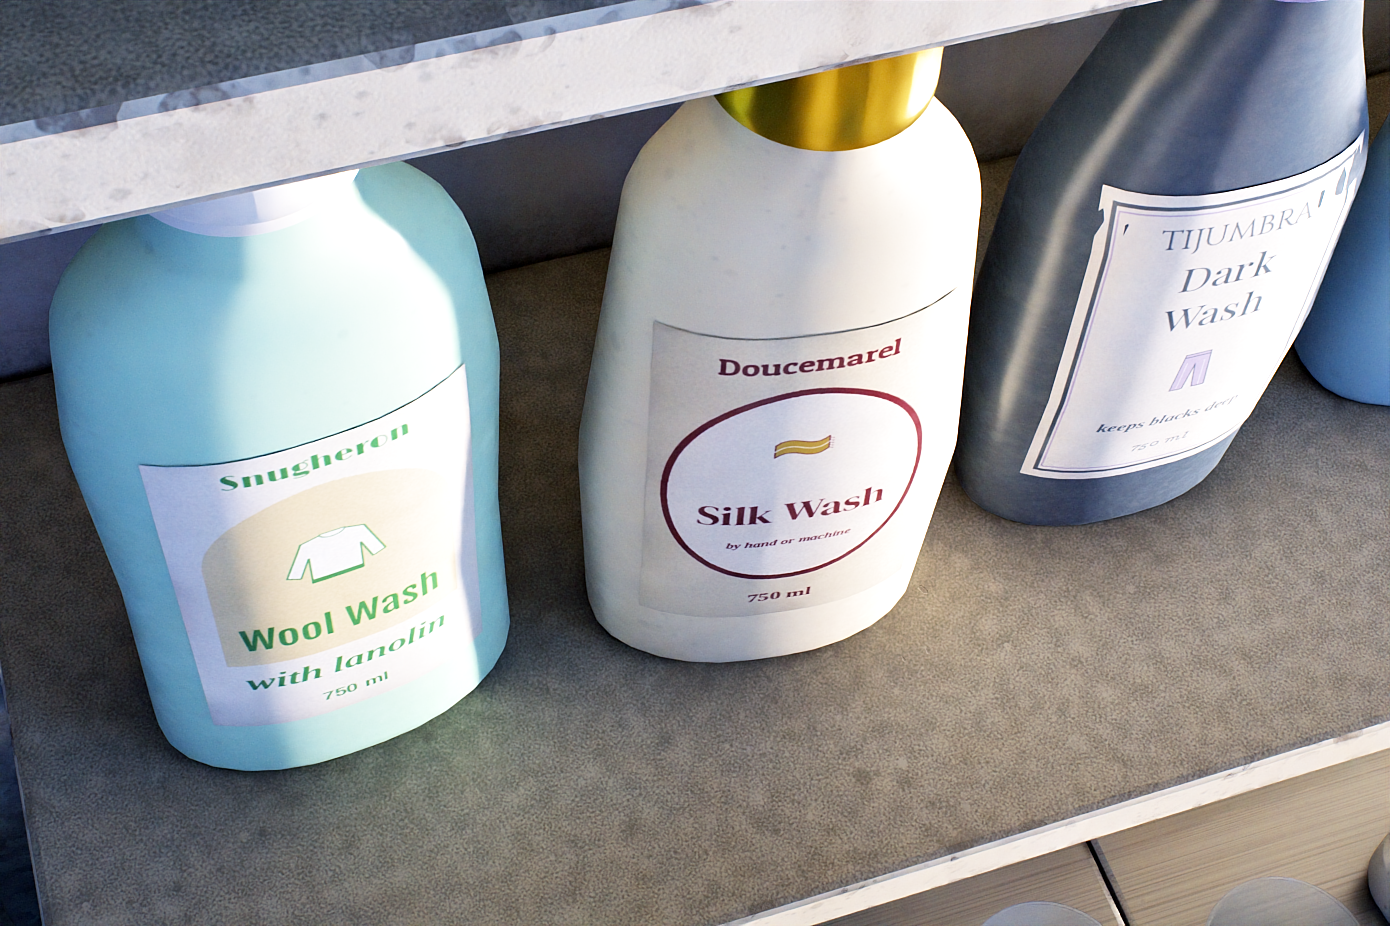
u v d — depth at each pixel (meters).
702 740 0.569
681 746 0.568
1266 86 0.476
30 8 0.258
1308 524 0.620
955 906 0.957
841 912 0.560
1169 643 0.594
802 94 0.408
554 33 0.265
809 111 0.411
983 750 0.572
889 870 0.551
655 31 0.270
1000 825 0.560
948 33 0.289
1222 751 0.576
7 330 0.612
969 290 0.489
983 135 0.689
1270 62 0.469
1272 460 0.632
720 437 0.492
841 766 0.567
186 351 0.416
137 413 0.426
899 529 0.544
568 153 0.630
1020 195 0.518
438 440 0.467
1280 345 0.564
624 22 0.267
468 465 0.486
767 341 0.465
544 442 0.622
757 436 0.492
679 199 0.442
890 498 0.527
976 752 0.571
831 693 0.579
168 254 0.406
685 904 0.542
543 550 0.601
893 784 0.565
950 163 0.449
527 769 0.561
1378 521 0.622
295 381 0.428
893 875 0.552
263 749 0.543
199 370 0.418
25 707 0.564
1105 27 0.665
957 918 0.954
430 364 0.447
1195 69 0.472
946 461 0.538
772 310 0.458
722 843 0.552
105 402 0.425
